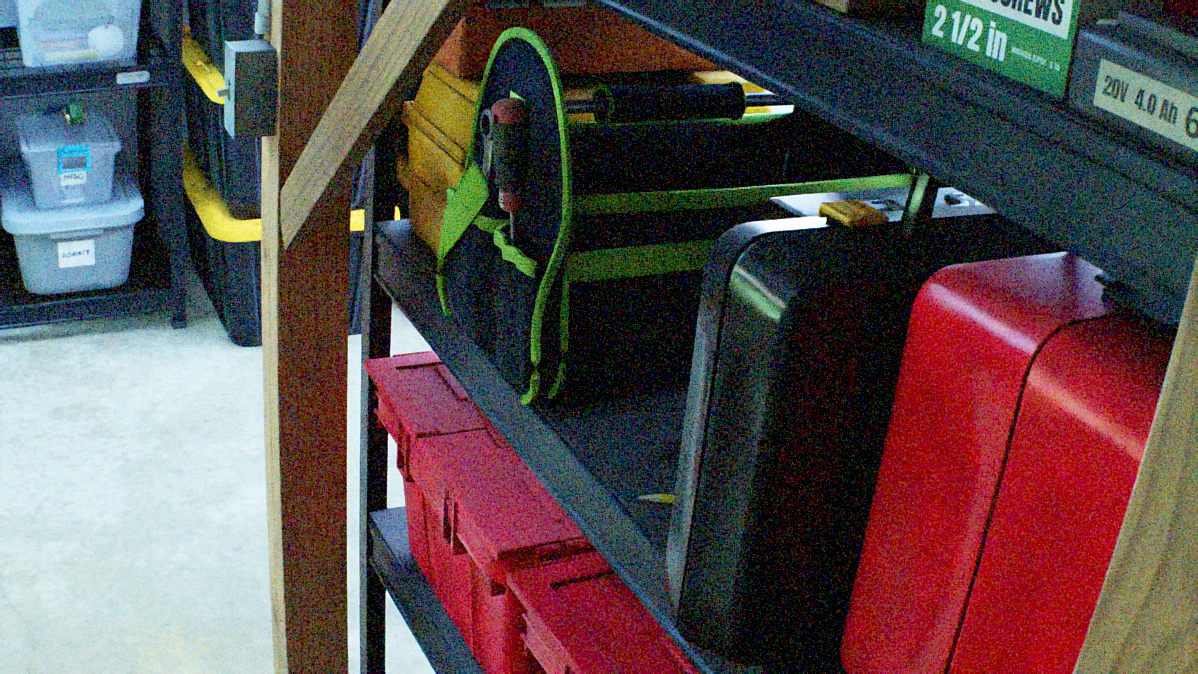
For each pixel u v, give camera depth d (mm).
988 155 669
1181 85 548
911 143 723
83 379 3347
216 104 3419
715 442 835
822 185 1259
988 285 731
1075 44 632
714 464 841
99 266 3526
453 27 1042
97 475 2947
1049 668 684
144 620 2500
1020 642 701
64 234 3412
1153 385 628
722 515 848
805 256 785
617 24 1466
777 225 826
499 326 1249
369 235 1605
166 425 3183
